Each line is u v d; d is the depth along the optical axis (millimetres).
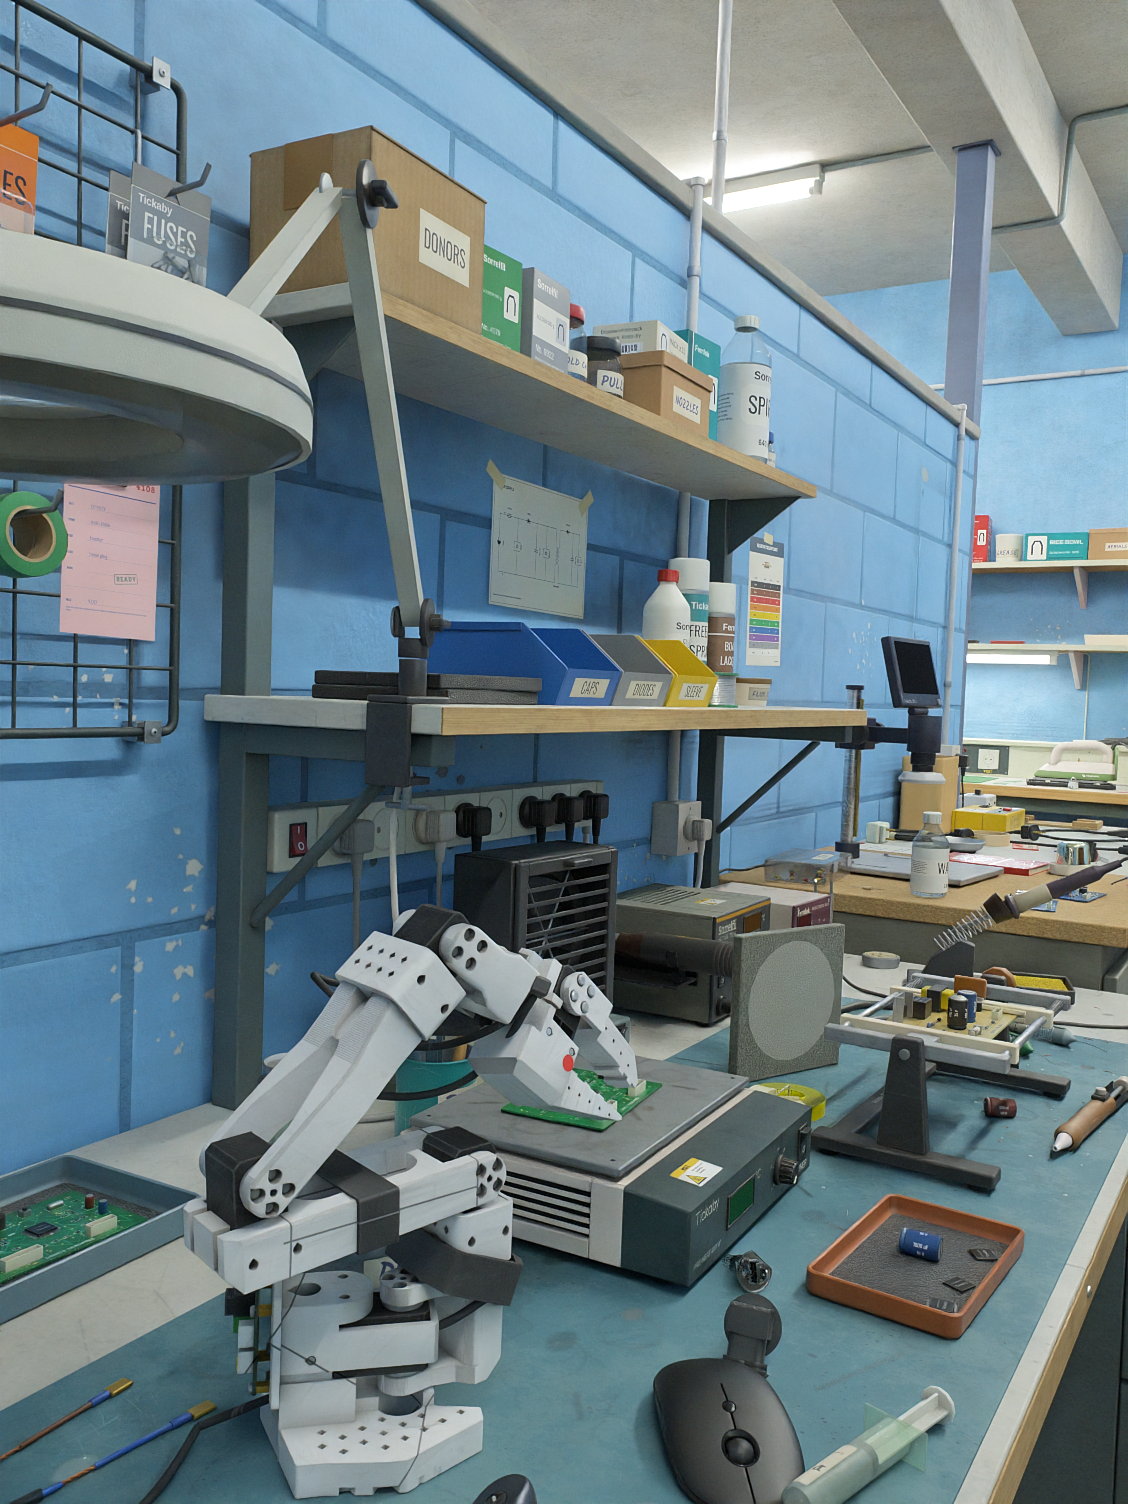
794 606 2207
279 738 1010
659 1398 614
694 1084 942
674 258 1741
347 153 963
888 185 4157
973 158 3203
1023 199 3541
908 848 2438
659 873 1812
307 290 967
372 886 1260
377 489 1231
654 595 1561
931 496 2907
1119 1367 1188
